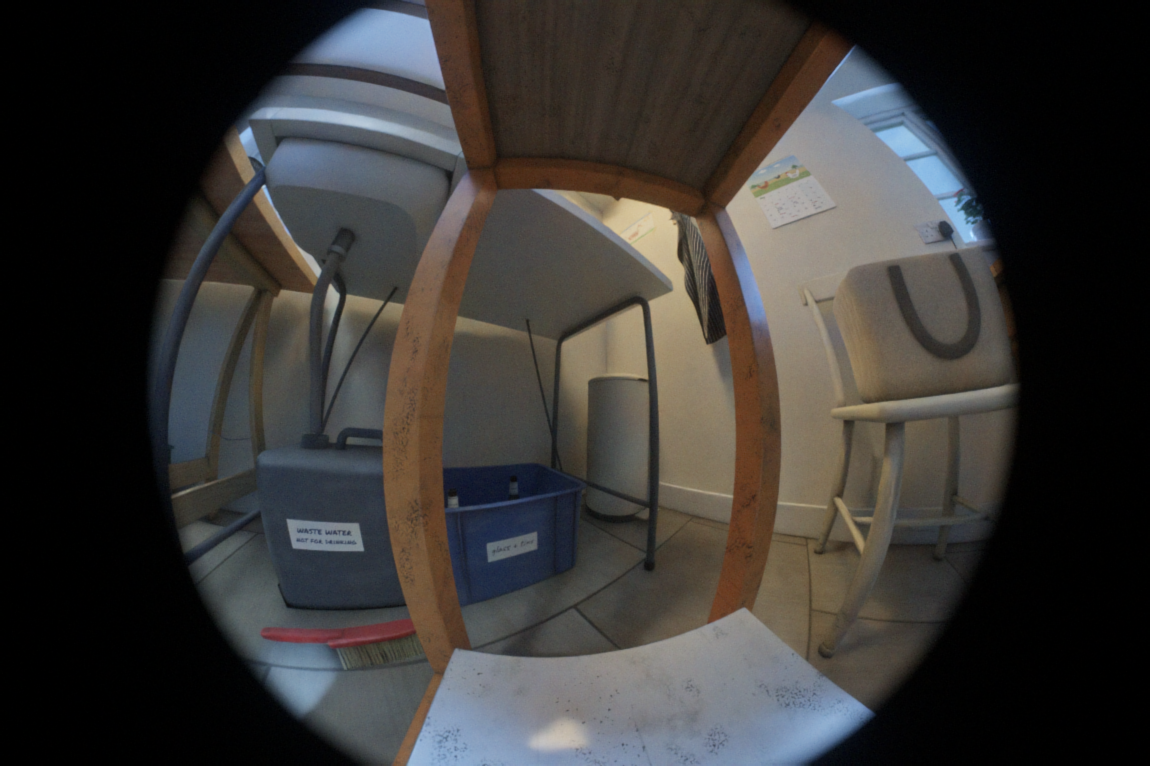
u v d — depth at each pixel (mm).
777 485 155
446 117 578
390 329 586
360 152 108
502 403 862
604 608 316
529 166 181
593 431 855
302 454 177
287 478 140
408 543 109
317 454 201
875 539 95
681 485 821
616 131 151
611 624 271
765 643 61
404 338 133
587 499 848
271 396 271
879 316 150
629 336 1175
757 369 171
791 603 197
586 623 275
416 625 92
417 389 129
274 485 118
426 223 246
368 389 525
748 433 178
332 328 384
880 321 150
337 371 451
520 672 67
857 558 196
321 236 167
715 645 77
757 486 156
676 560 464
